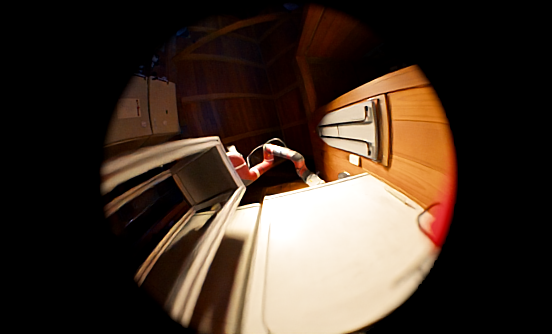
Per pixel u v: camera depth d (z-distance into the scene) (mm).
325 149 1420
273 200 627
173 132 1045
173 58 1126
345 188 524
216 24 1451
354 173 862
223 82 2478
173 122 1012
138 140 611
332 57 1065
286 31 2040
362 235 270
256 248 352
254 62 2939
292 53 2459
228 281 263
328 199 488
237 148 3158
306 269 237
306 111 1729
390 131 391
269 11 1579
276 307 157
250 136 3415
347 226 323
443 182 146
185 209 1704
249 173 876
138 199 1712
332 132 973
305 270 235
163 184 2314
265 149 1066
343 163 1025
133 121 466
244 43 2527
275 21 1879
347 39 607
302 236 346
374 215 315
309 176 821
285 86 3386
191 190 565
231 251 387
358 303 113
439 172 164
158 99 699
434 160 182
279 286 208
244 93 2930
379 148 509
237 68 2669
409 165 322
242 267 314
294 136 4233
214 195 575
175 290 99
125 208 1237
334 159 1218
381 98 351
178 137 1792
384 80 278
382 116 395
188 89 1845
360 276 168
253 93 3306
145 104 556
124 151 539
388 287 107
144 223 1709
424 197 245
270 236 379
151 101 613
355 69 1352
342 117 725
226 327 116
